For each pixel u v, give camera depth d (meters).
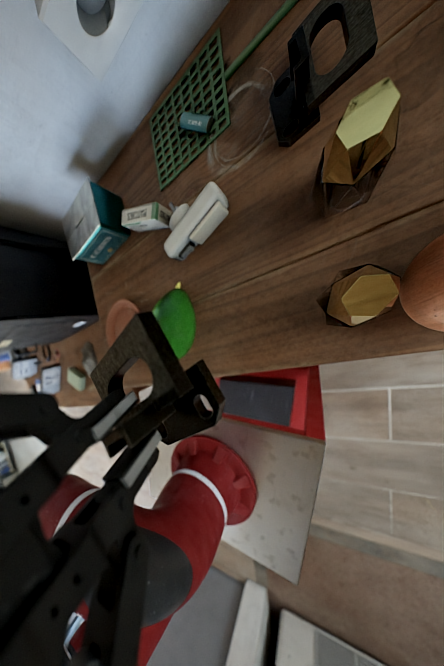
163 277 0.387
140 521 0.274
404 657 0.947
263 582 1.346
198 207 0.273
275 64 0.232
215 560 1.580
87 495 0.304
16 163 0.356
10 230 0.465
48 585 0.063
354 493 0.928
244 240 0.290
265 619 1.274
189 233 0.293
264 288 0.287
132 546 0.087
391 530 0.875
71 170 0.397
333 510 0.996
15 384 3.898
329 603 1.107
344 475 0.937
